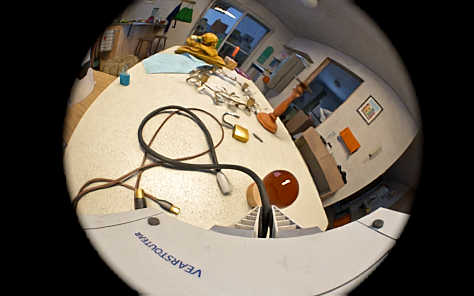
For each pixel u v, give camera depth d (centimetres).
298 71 169.4
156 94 18.5
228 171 19.2
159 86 20.3
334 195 111.2
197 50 44.7
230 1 92.4
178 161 13.5
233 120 30.0
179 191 12.3
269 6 99.4
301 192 28.9
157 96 18.4
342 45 78.4
